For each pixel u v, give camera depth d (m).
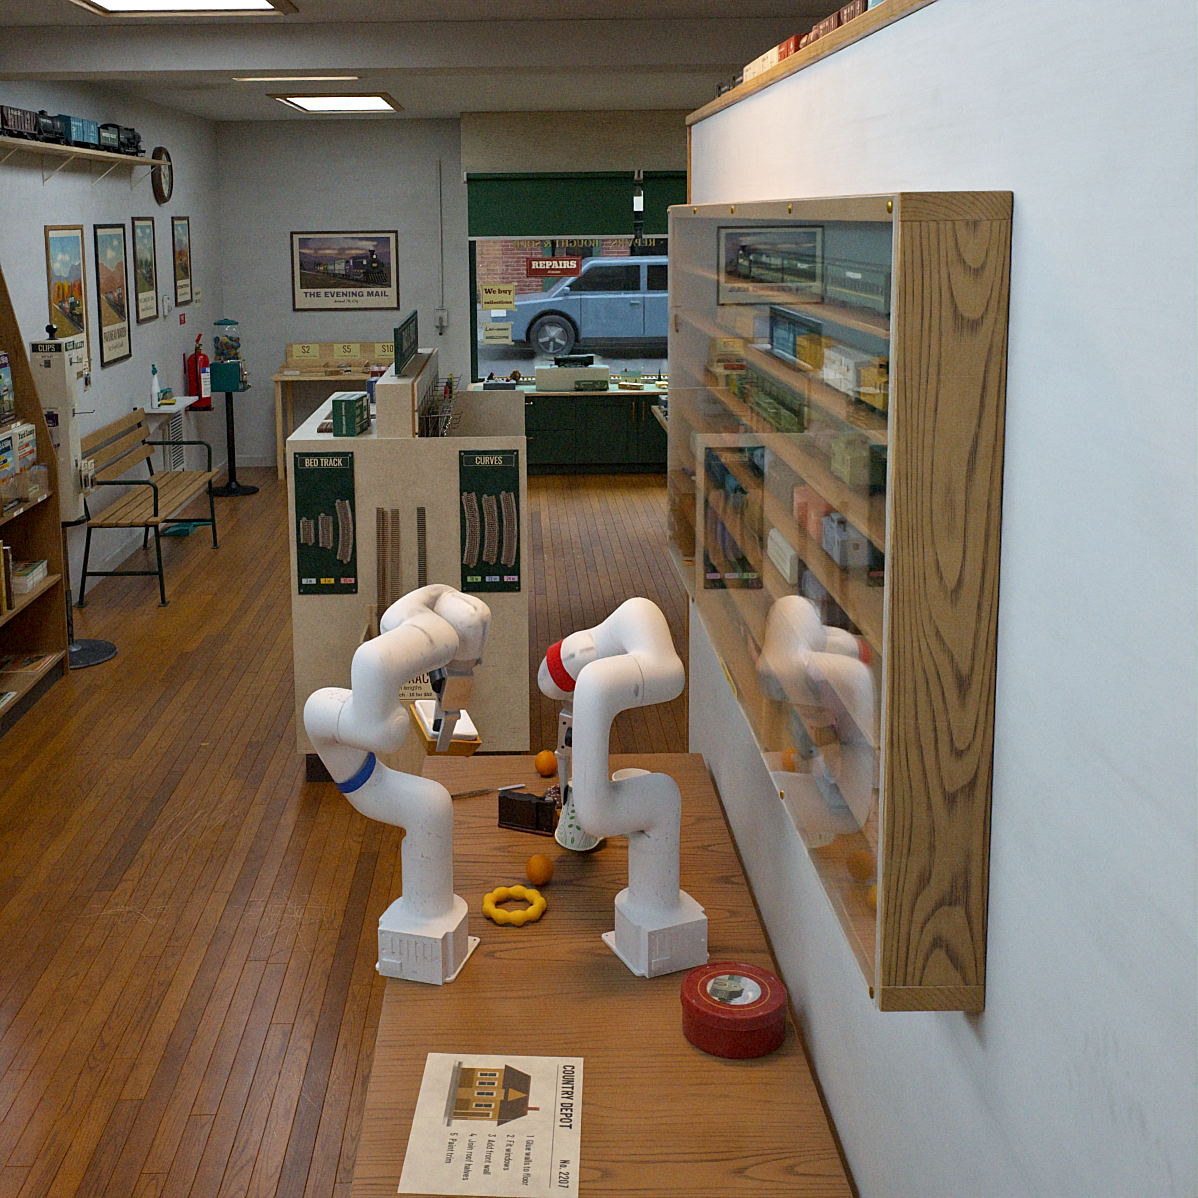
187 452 9.508
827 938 1.842
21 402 5.784
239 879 4.083
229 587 7.314
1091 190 0.966
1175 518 0.848
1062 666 1.028
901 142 1.441
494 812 2.717
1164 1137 0.872
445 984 2.111
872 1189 1.617
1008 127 1.127
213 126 10.450
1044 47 1.048
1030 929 1.100
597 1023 2.005
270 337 10.749
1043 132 1.052
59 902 3.959
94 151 6.808
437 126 10.537
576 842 2.457
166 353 8.975
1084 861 0.992
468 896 2.383
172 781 4.801
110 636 6.480
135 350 8.251
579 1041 1.962
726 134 2.642
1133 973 0.914
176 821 4.481
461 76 7.390
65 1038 3.300
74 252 7.121
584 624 6.577
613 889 2.401
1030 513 1.089
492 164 9.965
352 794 2.169
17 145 5.899
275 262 10.671
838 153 1.724
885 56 1.499
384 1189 1.668
